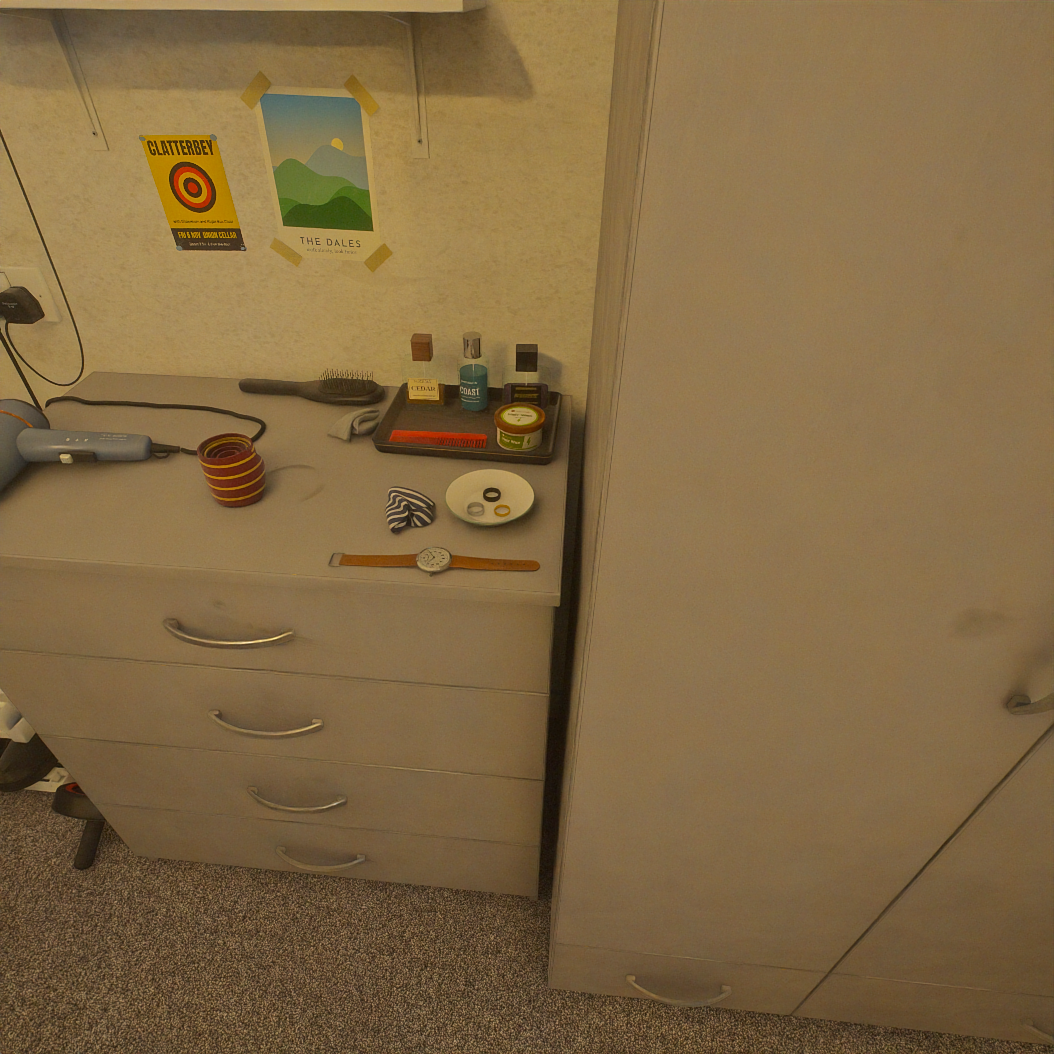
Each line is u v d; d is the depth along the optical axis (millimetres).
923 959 885
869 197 319
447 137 841
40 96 856
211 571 721
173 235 953
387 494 829
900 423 393
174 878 1303
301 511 802
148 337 1062
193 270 985
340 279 972
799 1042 1106
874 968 921
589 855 785
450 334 1010
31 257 996
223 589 756
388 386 1051
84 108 854
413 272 955
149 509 803
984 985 922
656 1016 1133
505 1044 1102
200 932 1229
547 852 1346
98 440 853
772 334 366
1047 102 289
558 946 981
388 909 1261
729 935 896
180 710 928
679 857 767
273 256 960
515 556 741
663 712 594
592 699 592
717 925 879
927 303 348
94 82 840
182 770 1038
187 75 825
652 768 654
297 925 1239
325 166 876
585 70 783
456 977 1176
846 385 381
